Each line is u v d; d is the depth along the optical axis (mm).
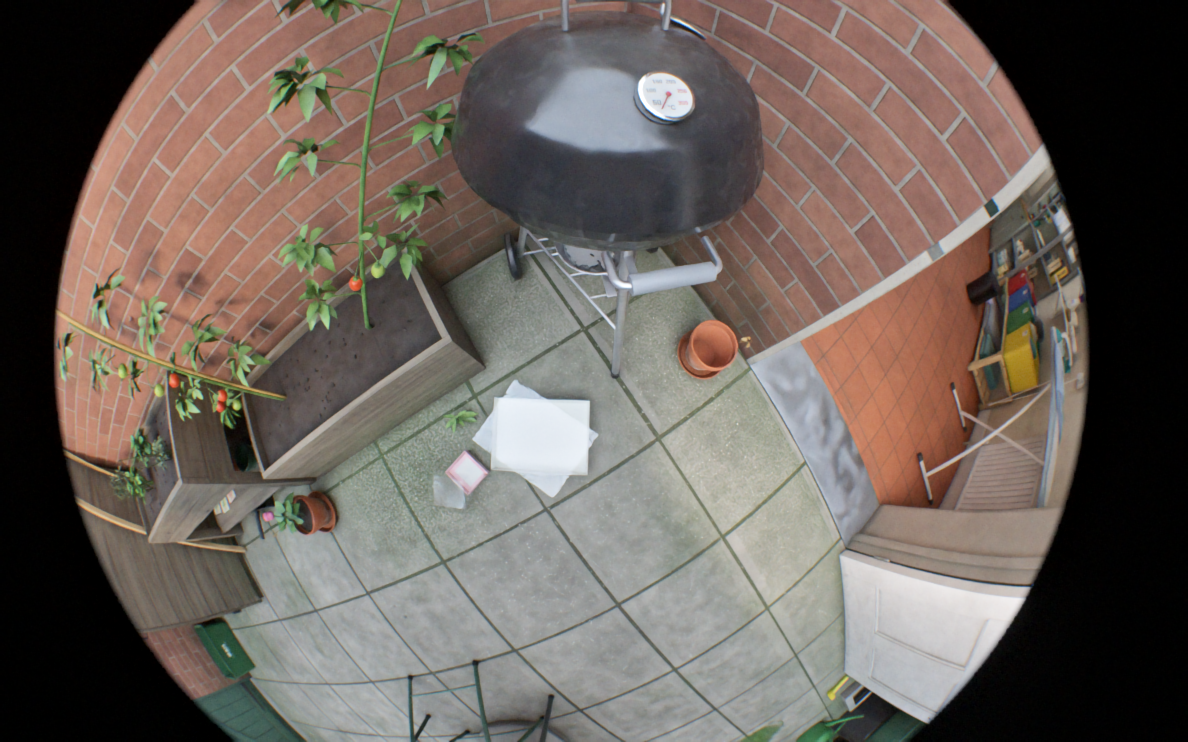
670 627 866
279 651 731
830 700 606
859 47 191
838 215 470
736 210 382
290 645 761
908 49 113
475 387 1086
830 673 688
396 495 998
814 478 977
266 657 690
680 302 1143
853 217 438
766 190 608
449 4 336
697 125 283
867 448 987
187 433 465
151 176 149
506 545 961
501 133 314
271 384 801
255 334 707
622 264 611
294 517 777
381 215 737
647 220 357
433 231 917
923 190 261
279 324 762
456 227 964
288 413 778
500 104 300
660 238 382
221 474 544
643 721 729
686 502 983
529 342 1119
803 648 774
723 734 650
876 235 407
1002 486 417
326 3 133
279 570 887
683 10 402
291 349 827
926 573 410
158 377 427
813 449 1000
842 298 570
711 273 394
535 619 890
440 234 947
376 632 848
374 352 817
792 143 463
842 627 772
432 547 957
